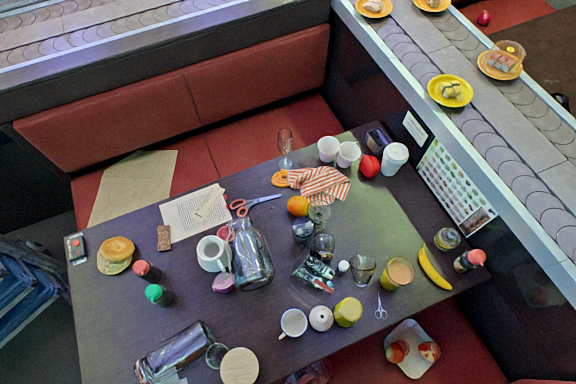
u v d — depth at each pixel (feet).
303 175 4.474
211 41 4.729
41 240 6.957
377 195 4.481
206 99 5.423
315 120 6.254
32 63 4.388
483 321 4.516
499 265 3.815
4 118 4.459
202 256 3.878
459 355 4.401
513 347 4.128
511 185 3.367
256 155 5.941
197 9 4.805
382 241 4.188
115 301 3.963
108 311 3.913
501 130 3.649
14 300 4.841
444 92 3.793
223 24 4.579
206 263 3.955
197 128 6.181
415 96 3.998
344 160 4.468
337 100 6.275
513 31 5.841
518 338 3.981
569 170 3.397
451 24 4.476
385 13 4.486
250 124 6.266
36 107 4.509
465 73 4.048
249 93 5.694
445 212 4.401
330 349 3.651
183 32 4.487
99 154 5.495
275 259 4.129
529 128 3.649
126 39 4.462
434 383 4.265
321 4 4.940
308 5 4.867
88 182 5.801
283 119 6.292
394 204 4.413
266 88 5.750
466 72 4.055
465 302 4.753
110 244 4.075
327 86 6.467
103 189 5.721
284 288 3.965
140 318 3.865
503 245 3.641
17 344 6.051
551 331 3.454
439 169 4.137
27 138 4.744
